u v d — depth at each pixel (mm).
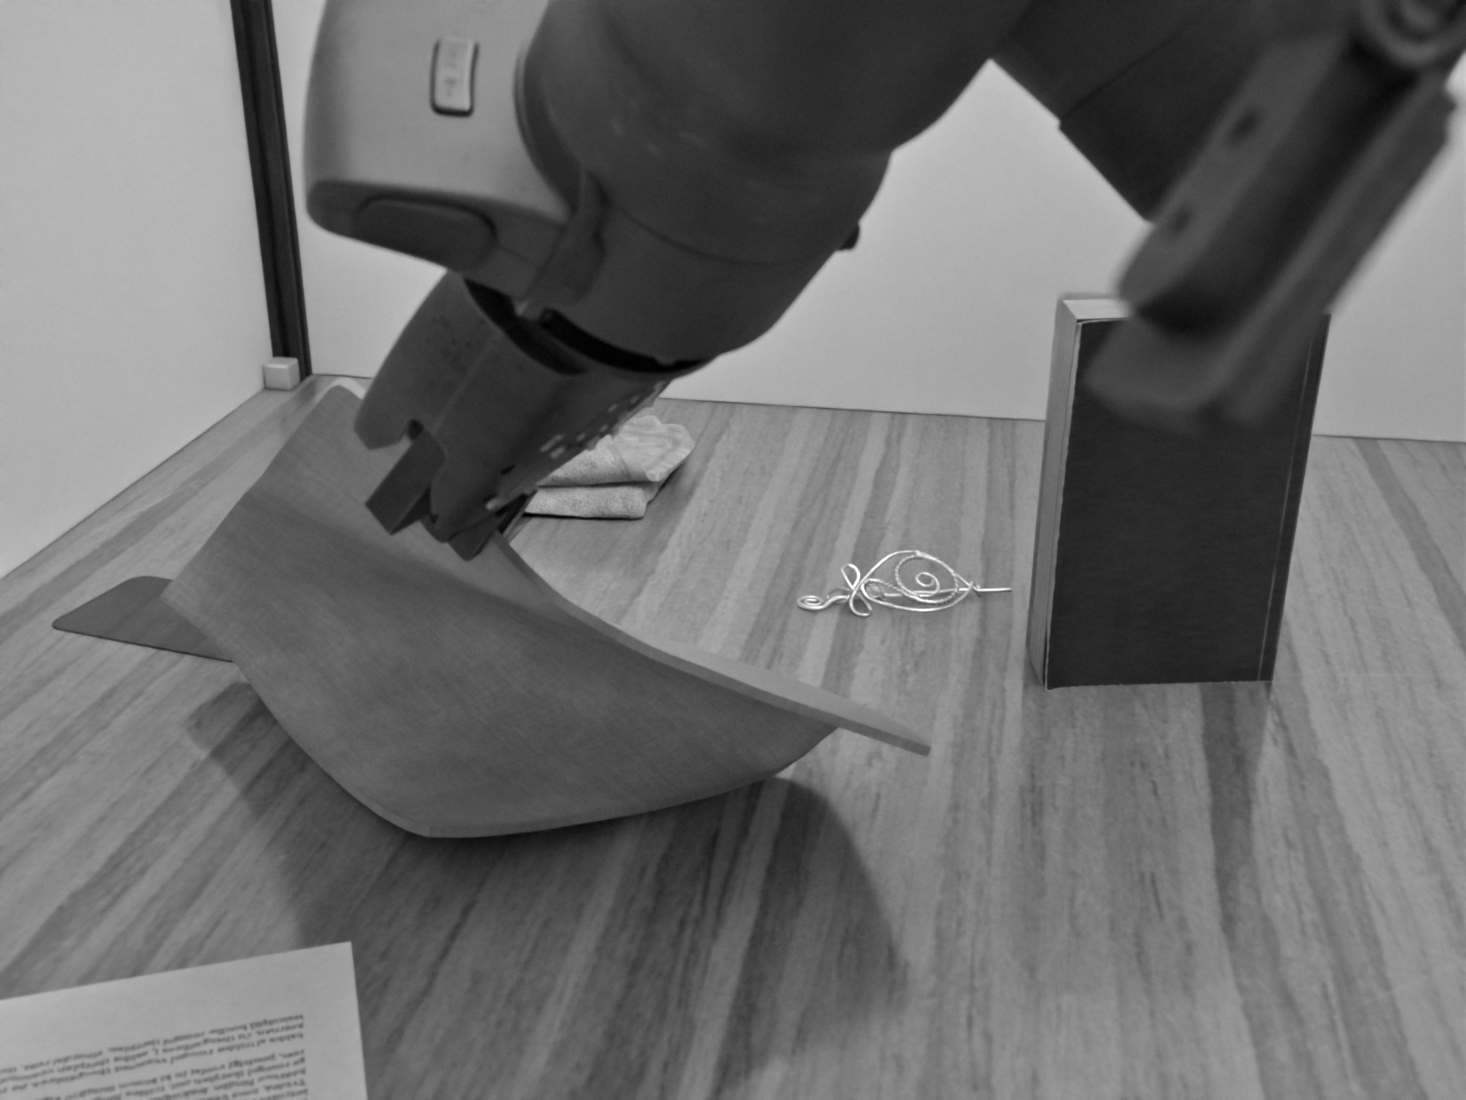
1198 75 390
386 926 644
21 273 917
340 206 401
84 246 975
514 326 450
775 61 341
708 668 627
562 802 707
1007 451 1125
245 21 1139
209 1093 563
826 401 1198
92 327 988
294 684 799
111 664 832
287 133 1181
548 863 682
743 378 1200
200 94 1099
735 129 360
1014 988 616
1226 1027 600
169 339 1076
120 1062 577
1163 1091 570
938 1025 596
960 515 1023
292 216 1196
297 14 1149
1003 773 750
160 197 1056
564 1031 590
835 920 650
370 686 792
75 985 613
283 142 1176
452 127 403
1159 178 411
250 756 755
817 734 743
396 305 1217
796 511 1024
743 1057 580
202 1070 573
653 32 352
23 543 935
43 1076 571
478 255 411
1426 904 670
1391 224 184
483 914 651
